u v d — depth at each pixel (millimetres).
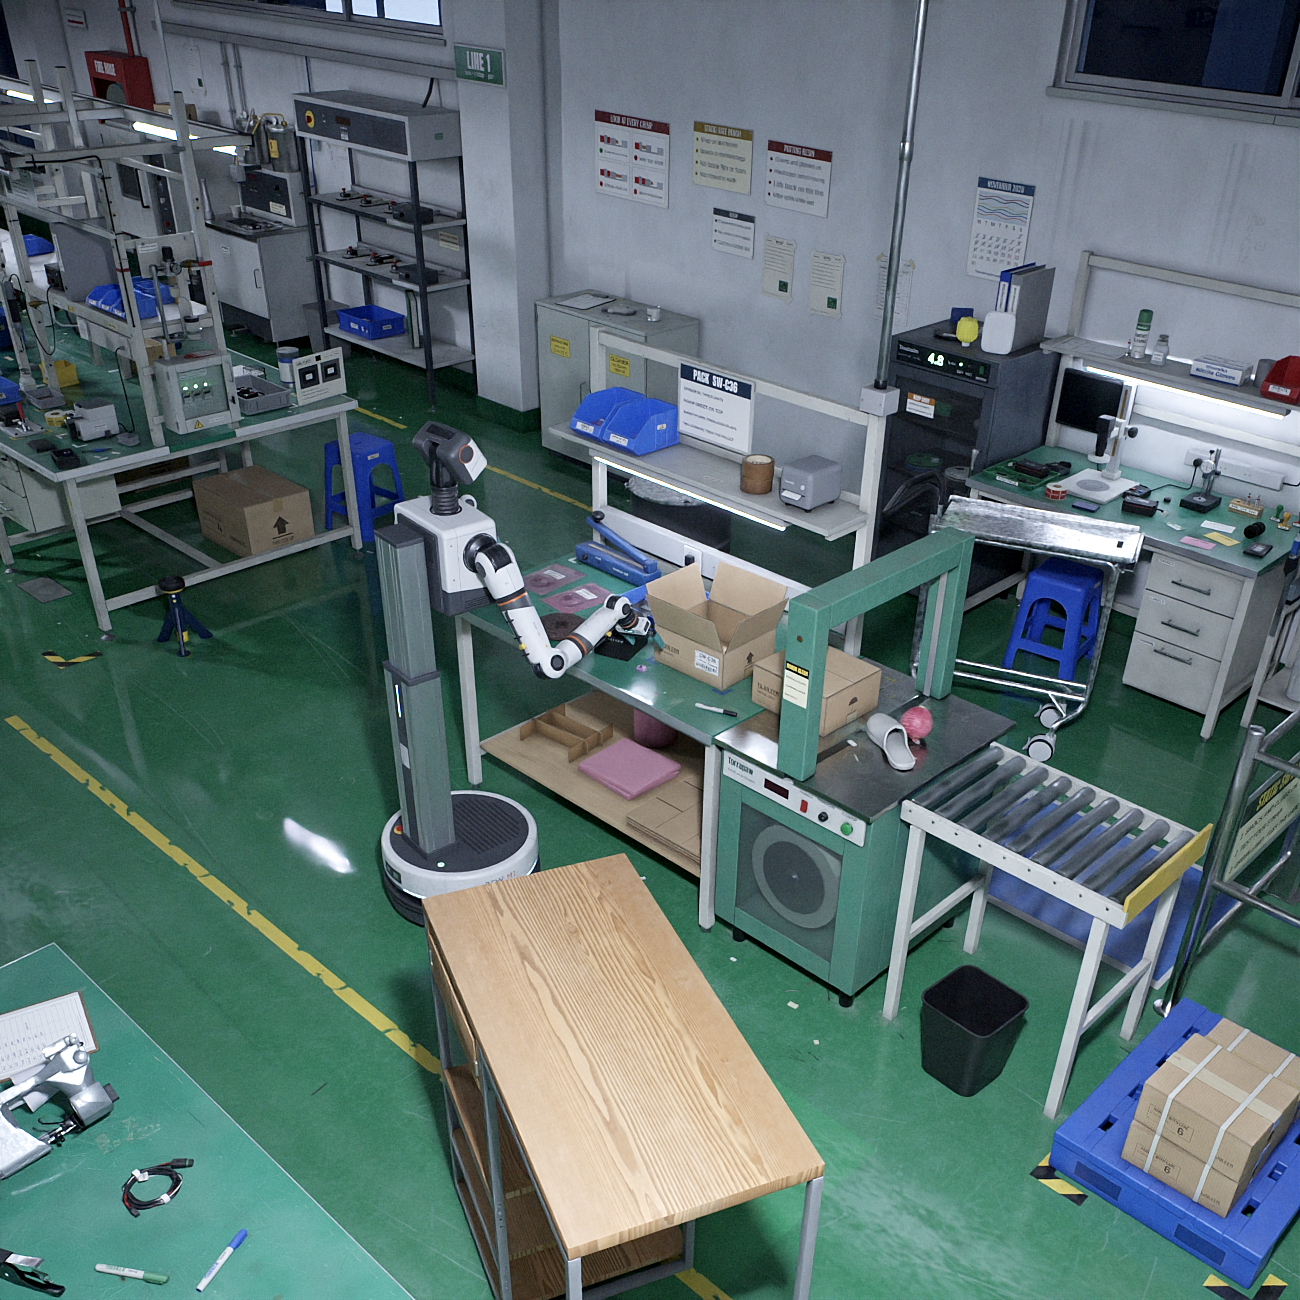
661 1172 2403
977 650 6303
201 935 4417
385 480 7830
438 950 2966
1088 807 5232
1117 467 5888
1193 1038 3568
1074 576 5919
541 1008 2745
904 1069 4021
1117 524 5197
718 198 7101
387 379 9420
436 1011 3188
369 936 4443
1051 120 5723
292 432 8453
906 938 4009
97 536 7031
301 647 6095
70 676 5803
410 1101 3847
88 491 6291
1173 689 5696
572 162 7711
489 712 5674
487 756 5386
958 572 3997
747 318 7295
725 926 4550
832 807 3806
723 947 4459
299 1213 2556
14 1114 2734
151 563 6779
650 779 4855
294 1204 2573
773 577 4566
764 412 7484
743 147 6855
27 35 10870
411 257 8934
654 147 7251
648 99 7152
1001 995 3948
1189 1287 3418
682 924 4551
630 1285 3341
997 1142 3796
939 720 4145
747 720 4105
